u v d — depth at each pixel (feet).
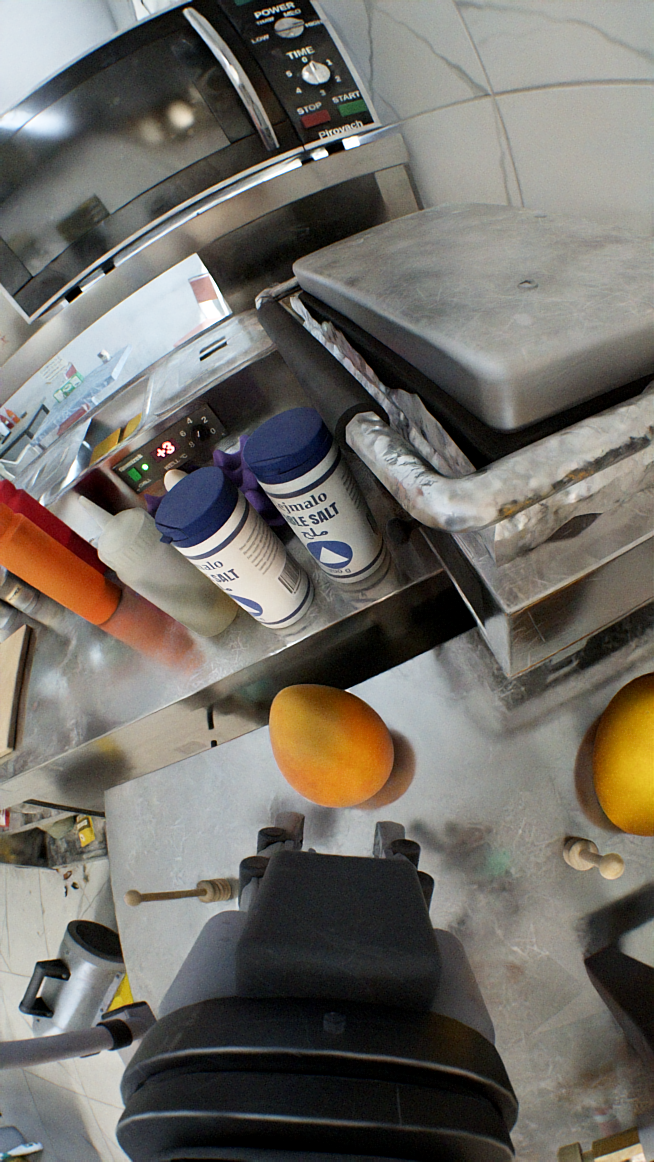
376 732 0.840
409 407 0.624
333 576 1.338
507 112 0.623
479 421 0.518
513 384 0.407
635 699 0.655
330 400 0.578
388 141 1.063
